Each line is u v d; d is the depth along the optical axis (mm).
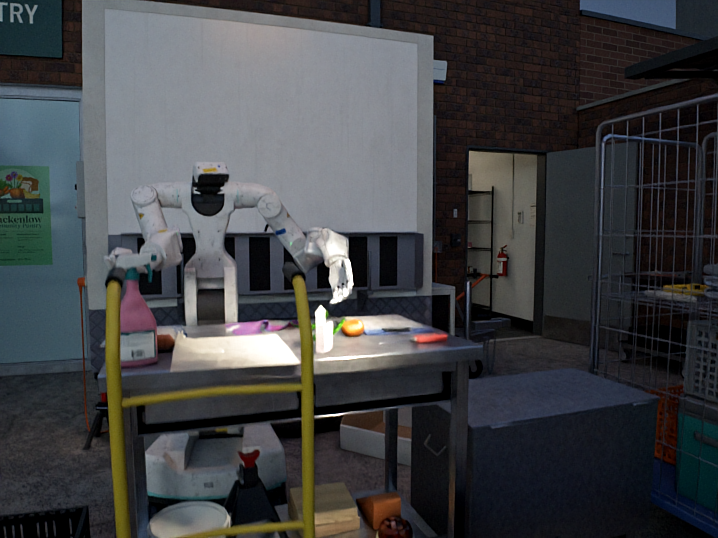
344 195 3340
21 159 4350
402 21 5251
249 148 3127
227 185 2022
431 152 3511
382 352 1423
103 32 2818
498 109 5683
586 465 1824
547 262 5980
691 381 2002
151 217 1925
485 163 7513
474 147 5618
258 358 1353
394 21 5222
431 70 3468
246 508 1664
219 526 1529
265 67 3121
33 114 4353
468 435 1687
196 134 3023
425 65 3451
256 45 3094
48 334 4519
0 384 4154
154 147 2954
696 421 1957
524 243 6736
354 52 3291
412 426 2084
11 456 2812
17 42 4151
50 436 3109
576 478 1814
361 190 3375
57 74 4292
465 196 5626
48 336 4520
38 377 4377
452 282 5653
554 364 4850
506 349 5483
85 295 4580
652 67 3427
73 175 4493
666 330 4888
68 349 4581
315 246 1821
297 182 3237
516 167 6842
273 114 3158
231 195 2014
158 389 1260
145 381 1213
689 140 4704
